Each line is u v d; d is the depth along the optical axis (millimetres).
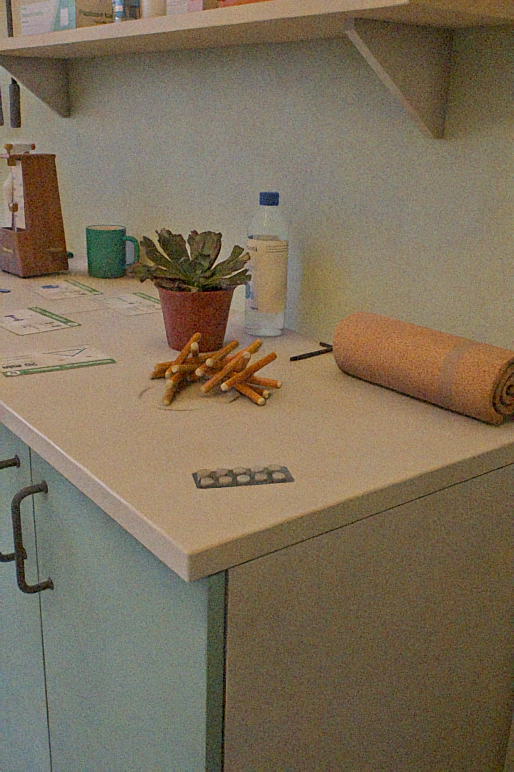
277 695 731
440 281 1005
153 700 767
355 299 1135
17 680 1141
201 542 632
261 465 773
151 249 1125
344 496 715
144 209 1570
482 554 877
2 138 2105
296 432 856
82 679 919
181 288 1078
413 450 818
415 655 853
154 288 1522
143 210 1574
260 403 926
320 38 1075
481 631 923
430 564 821
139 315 1321
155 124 1483
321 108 1123
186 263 1132
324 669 763
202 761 704
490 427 885
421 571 815
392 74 885
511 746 1045
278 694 732
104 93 1619
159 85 1449
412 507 775
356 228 1108
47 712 1055
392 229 1055
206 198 1391
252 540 655
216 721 693
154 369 1003
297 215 1204
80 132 1735
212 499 703
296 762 778
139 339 1183
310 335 1229
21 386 971
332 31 979
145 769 813
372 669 812
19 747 1197
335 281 1162
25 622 1061
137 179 1572
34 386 973
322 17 840
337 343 1024
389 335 969
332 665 769
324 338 1203
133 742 827
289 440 834
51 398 934
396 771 897
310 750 787
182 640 694
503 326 941
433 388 920
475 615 905
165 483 730
